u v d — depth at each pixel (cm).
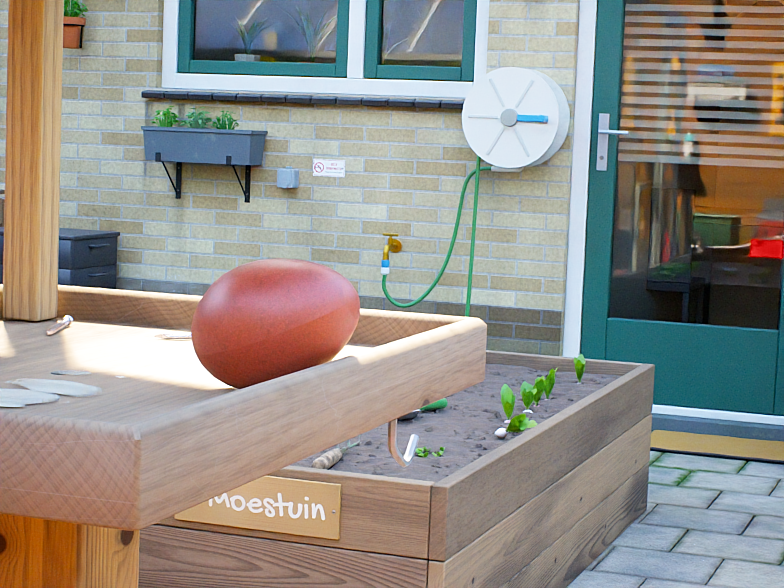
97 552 79.5
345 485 337.8
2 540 79.3
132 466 57.2
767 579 446.1
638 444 502.5
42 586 78.7
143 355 88.1
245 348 74.7
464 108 654.4
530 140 646.6
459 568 341.3
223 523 346.6
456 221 678.1
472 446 395.7
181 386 78.5
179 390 77.4
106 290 101.5
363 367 76.6
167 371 83.0
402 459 97.2
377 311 95.8
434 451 386.5
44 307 100.2
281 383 68.7
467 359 91.3
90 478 57.8
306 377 71.0
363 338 95.8
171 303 99.7
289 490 341.0
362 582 338.2
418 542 333.5
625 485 489.0
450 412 441.2
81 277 702.1
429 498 332.1
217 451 62.8
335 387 73.5
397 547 335.1
